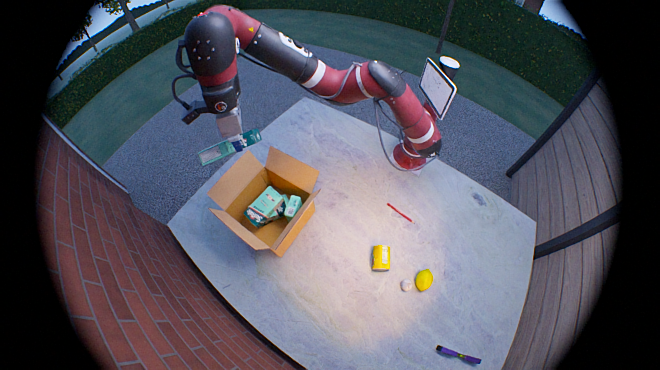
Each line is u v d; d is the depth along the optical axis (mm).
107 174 1607
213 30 236
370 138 1228
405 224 930
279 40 403
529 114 2746
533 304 770
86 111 3586
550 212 1015
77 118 3482
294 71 470
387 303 742
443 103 681
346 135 1243
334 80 532
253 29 363
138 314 311
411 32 4626
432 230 907
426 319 690
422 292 756
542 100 3168
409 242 882
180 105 2835
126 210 709
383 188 1039
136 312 310
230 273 811
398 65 3309
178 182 1982
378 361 611
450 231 898
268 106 2619
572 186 844
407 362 597
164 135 2441
